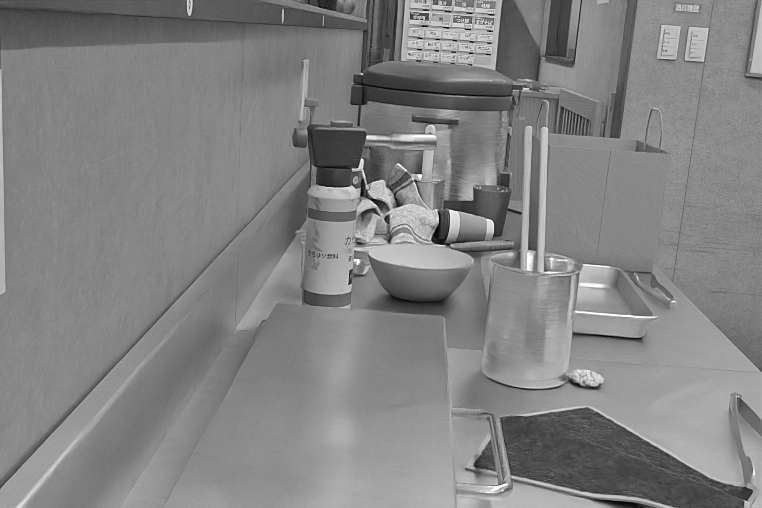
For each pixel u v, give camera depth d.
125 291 0.820
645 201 1.682
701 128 3.557
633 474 0.871
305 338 1.068
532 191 1.799
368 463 0.771
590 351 1.251
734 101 3.530
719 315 3.714
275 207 1.535
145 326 0.892
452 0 5.931
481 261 1.555
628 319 1.305
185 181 1.003
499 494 0.758
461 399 1.052
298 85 1.858
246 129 1.334
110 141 0.748
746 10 3.457
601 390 1.112
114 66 0.743
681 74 3.517
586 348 1.262
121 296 0.809
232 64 1.201
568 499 0.839
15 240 0.583
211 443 0.787
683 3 3.460
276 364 0.980
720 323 3.721
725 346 1.315
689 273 3.682
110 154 0.750
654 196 1.680
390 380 0.958
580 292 1.541
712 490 0.842
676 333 1.359
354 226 1.275
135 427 0.797
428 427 0.850
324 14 2.093
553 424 0.996
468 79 1.969
